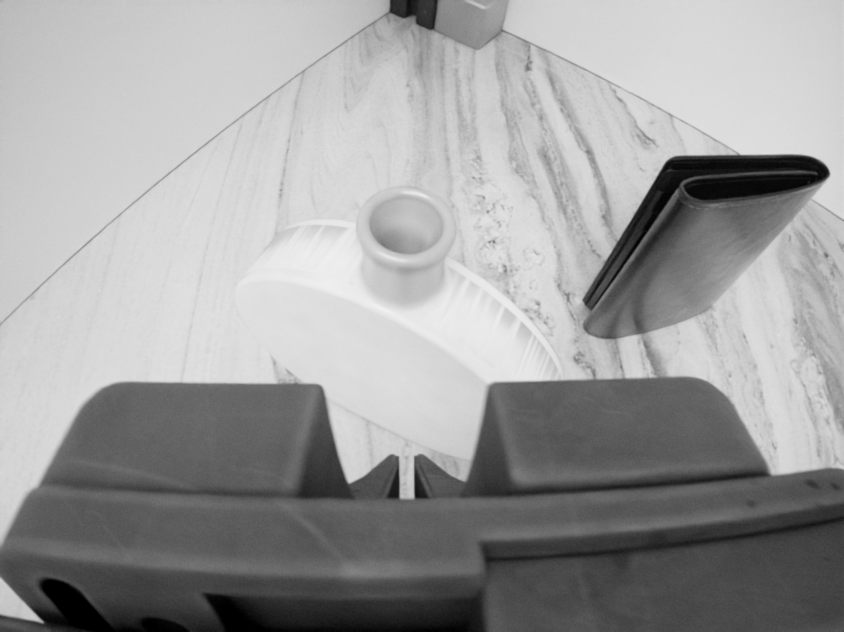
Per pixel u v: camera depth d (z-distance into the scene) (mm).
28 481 218
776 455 252
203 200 302
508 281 290
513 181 325
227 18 278
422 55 380
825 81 285
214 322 266
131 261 279
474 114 352
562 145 345
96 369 248
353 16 372
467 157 332
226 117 325
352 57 373
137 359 253
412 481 236
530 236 306
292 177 314
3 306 250
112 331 258
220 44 286
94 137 249
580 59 384
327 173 318
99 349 253
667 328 283
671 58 341
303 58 354
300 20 329
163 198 301
